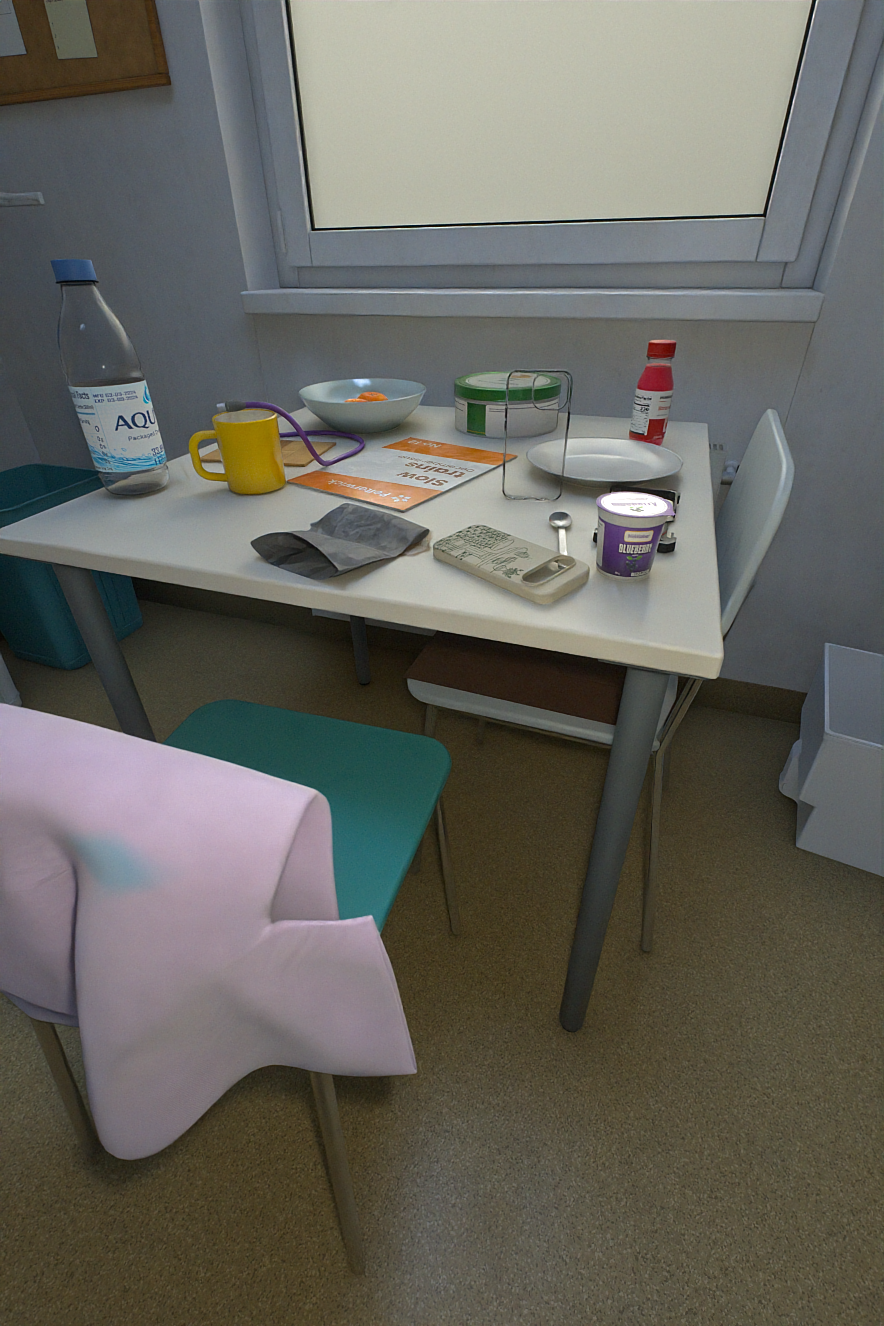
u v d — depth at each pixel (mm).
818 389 1111
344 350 1373
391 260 1336
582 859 1168
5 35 1243
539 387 974
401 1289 684
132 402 724
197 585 609
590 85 1090
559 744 1443
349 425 1014
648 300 1093
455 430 1056
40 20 1207
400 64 1165
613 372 1211
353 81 1205
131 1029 287
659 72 1051
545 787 1327
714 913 1069
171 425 1649
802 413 1140
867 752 1014
